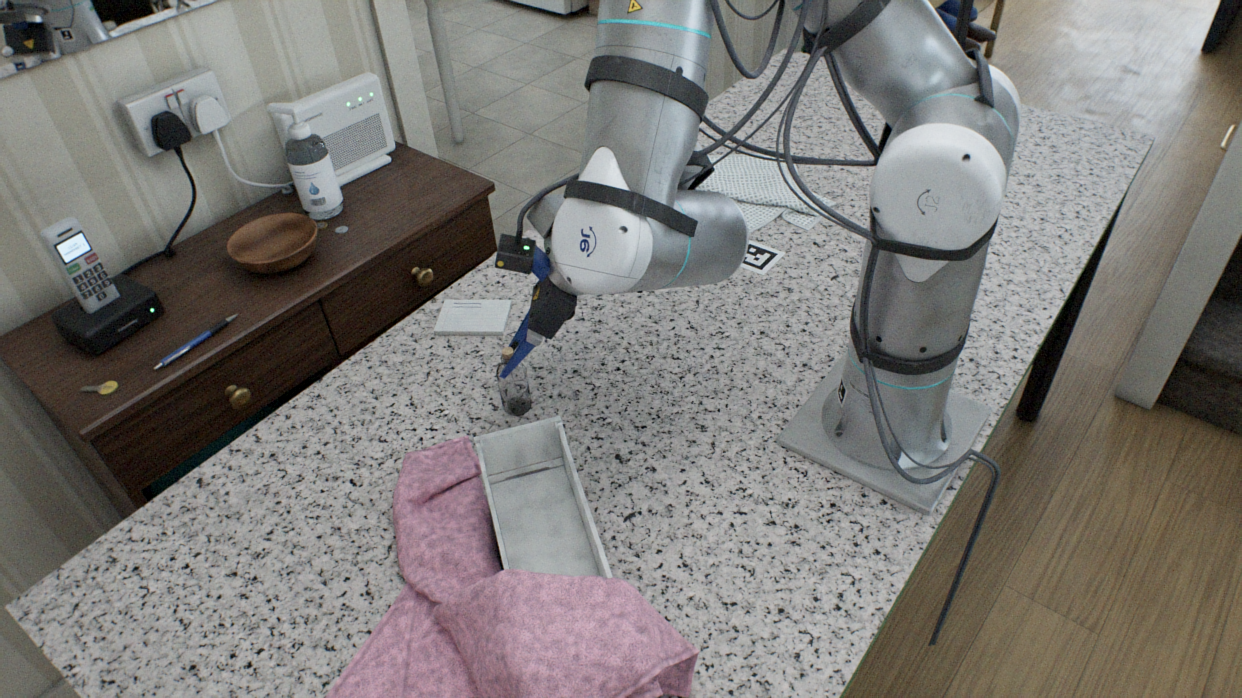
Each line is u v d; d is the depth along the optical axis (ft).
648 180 2.436
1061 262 4.310
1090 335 7.554
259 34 4.586
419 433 3.634
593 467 3.445
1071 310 6.031
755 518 3.217
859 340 3.078
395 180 4.994
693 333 4.035
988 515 6.162
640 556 3.115
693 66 2.409
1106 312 7.777
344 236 4.571
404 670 2.786
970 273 2.759
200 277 4.354
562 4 13.566
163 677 2.839
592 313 4.184
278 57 4.726
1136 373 6.737
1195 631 5.397
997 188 2.448
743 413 3.629
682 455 3.470
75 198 4.176
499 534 2.778
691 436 3.545
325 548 3.208
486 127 11.129
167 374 3.799
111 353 3.930
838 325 4.027
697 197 2.764
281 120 4.565
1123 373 7.176
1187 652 5.295
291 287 4.248
